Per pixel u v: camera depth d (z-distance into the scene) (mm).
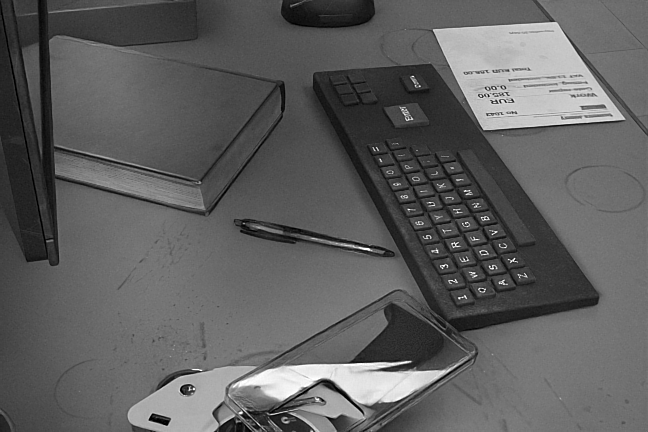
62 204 928
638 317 825
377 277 858
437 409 746
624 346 799
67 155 939
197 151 925
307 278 855
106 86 1010
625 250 890
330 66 1127
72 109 977
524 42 1174
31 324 808
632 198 949
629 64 2632
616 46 2705
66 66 1039
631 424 738
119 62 1047
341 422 689
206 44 1161
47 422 731
